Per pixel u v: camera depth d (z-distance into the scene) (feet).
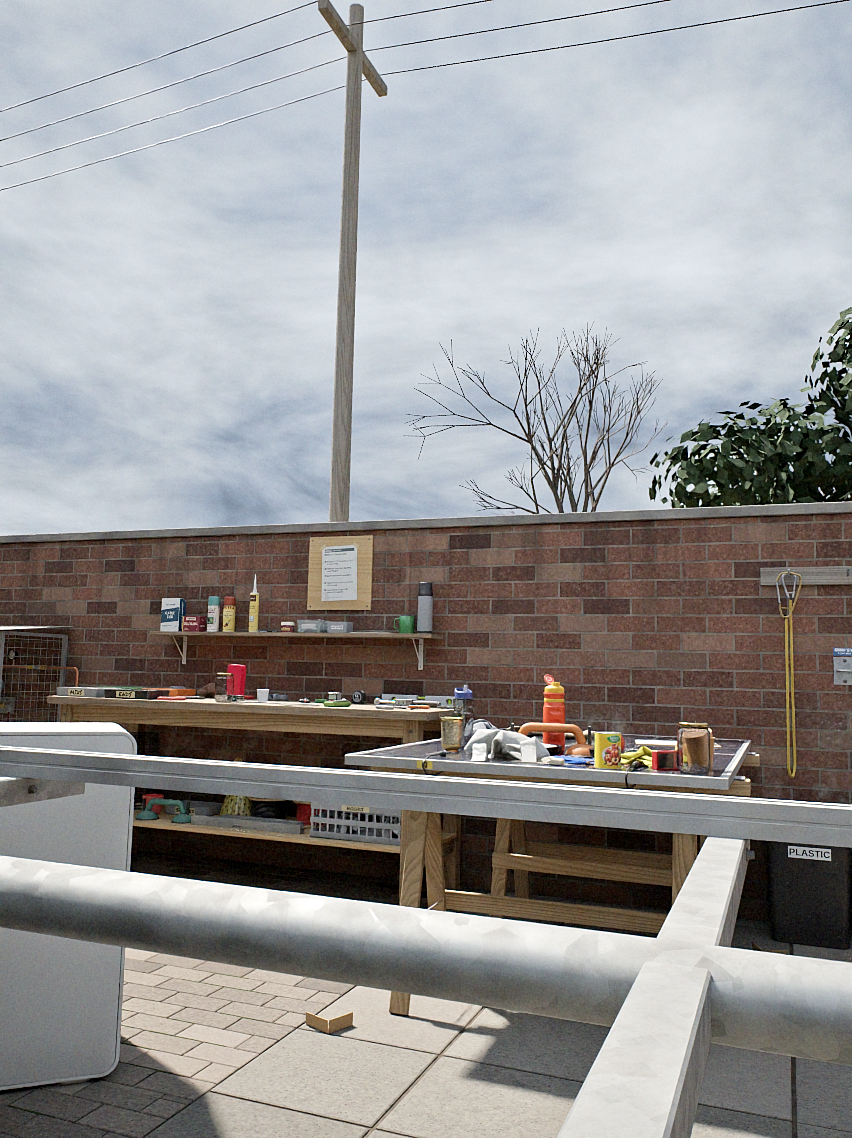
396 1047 8.608
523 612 15.169
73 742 7.854
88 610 18.450
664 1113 1.225
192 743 17.215
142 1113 7.184
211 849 16.816
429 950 2.029
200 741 17.157
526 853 13.713
